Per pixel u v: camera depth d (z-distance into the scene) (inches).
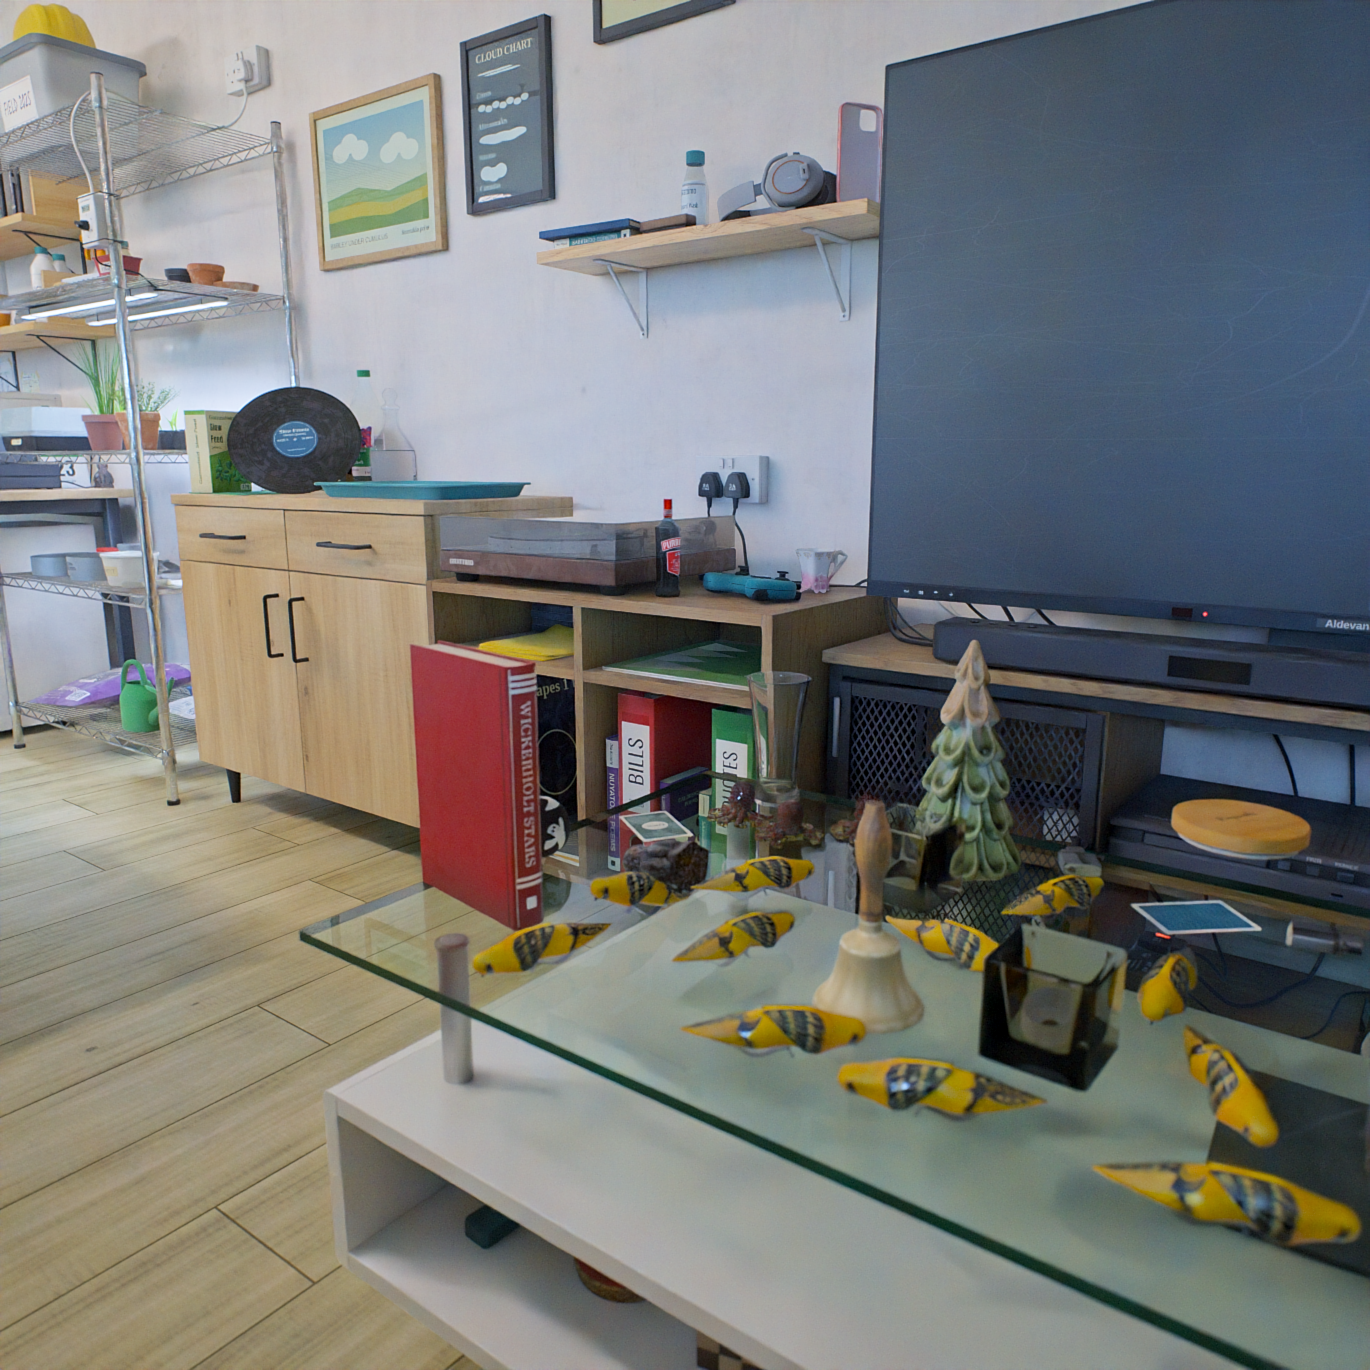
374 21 95.19
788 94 72.42
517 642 76.98
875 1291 28.22
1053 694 54.81
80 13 124.11
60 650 132.15
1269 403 50.67
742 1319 27.30
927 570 62.57
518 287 90.14
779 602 64.50
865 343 72.08
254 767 97.37
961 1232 22.52
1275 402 50.51
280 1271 44.07
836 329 73.19
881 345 61.96
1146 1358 26.10
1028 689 55.56
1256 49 48.63
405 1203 40.28
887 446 62.79
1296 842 33.05
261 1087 57.03
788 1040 28.37
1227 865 51.48
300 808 102.91
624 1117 35.71
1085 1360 26.04
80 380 138.86
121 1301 42.51
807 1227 30.57
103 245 93.55
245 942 74.24
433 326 97.19
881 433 62.88
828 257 72.65
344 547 81.32
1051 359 56.35
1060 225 54.96
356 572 83.30
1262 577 52.08
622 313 83.99
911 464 62.07
